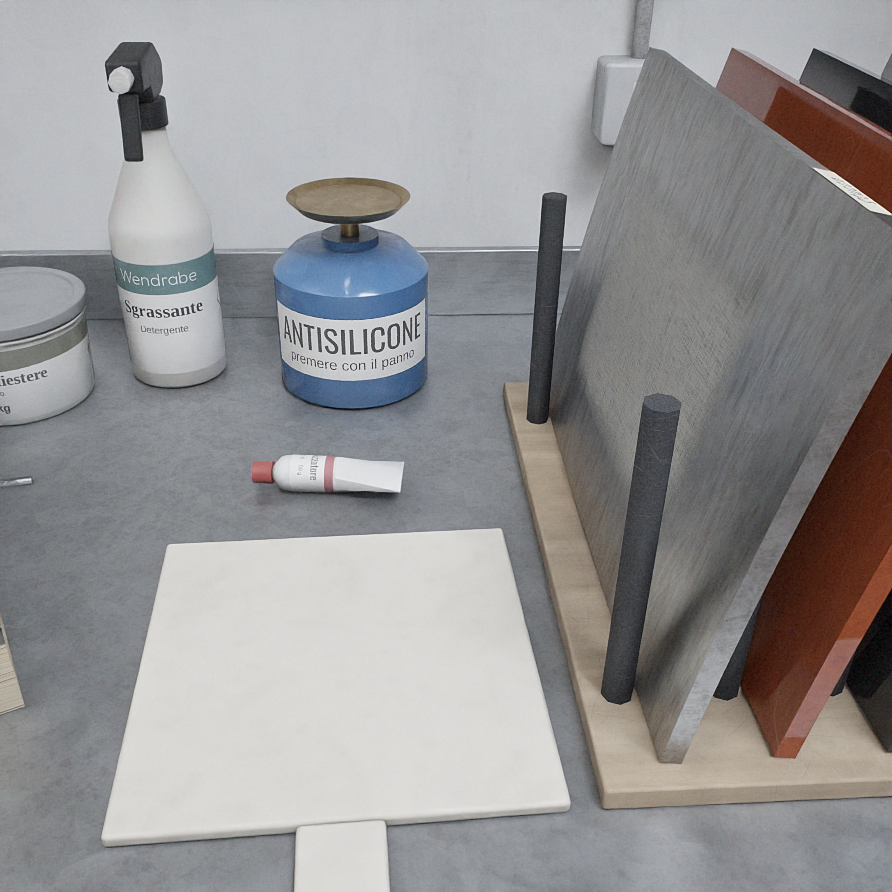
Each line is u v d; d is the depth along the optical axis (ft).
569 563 2.072
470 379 2.875
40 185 3.203
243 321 3.193
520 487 2.399
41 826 1.560
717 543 1.505
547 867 1.512
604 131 3.075
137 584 2.066
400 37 3.031
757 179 1.576
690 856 1.532
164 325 2.681
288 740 1.679
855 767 1.625
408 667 1.831
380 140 3.198
